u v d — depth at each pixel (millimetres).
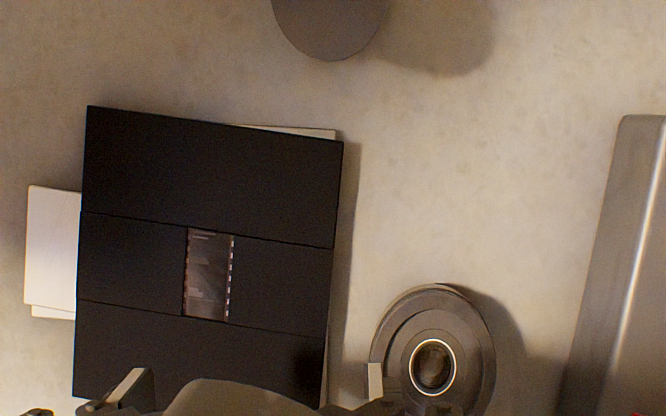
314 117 343
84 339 347
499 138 340
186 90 344
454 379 332
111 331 345
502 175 341
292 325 341
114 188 339
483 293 347
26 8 344
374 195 345
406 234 346
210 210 337
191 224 338
